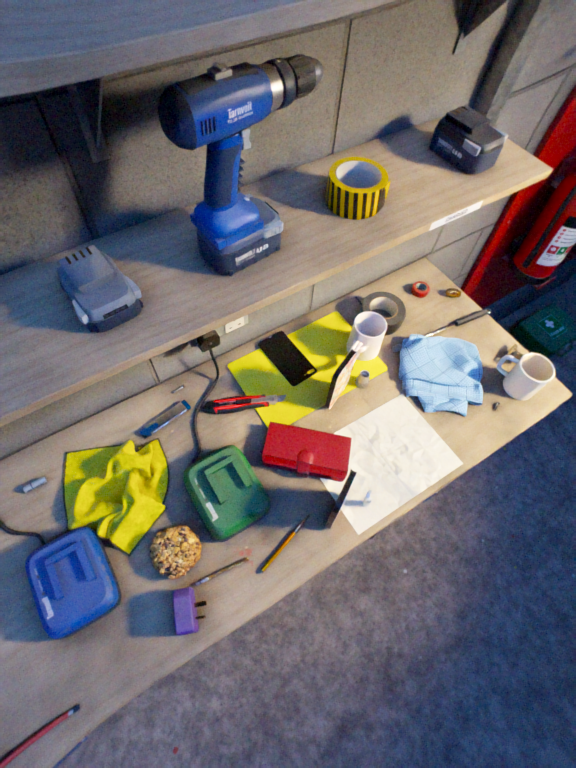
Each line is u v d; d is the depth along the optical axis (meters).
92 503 0.912
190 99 0.443
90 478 0.923
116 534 0.868
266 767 1.396
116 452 0.981
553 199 1.350
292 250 0.684
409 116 0.853
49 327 0.594
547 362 1.036
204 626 0.814
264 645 1.565
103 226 0.678
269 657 1.546
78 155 0.578
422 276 1.293
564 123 1.153
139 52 0.316
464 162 0.787
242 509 0.873
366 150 0.827
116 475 0.949
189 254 0.673
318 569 0.871
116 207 0.666
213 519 0.862
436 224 0.737
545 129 1.158
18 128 0.517
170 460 0.979
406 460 0.994
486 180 0.791
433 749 1.434
